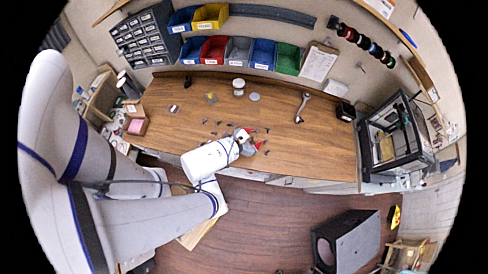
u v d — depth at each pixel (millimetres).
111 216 98
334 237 847
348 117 657
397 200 1260
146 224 144
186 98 750
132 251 100
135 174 284
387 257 749
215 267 1106
